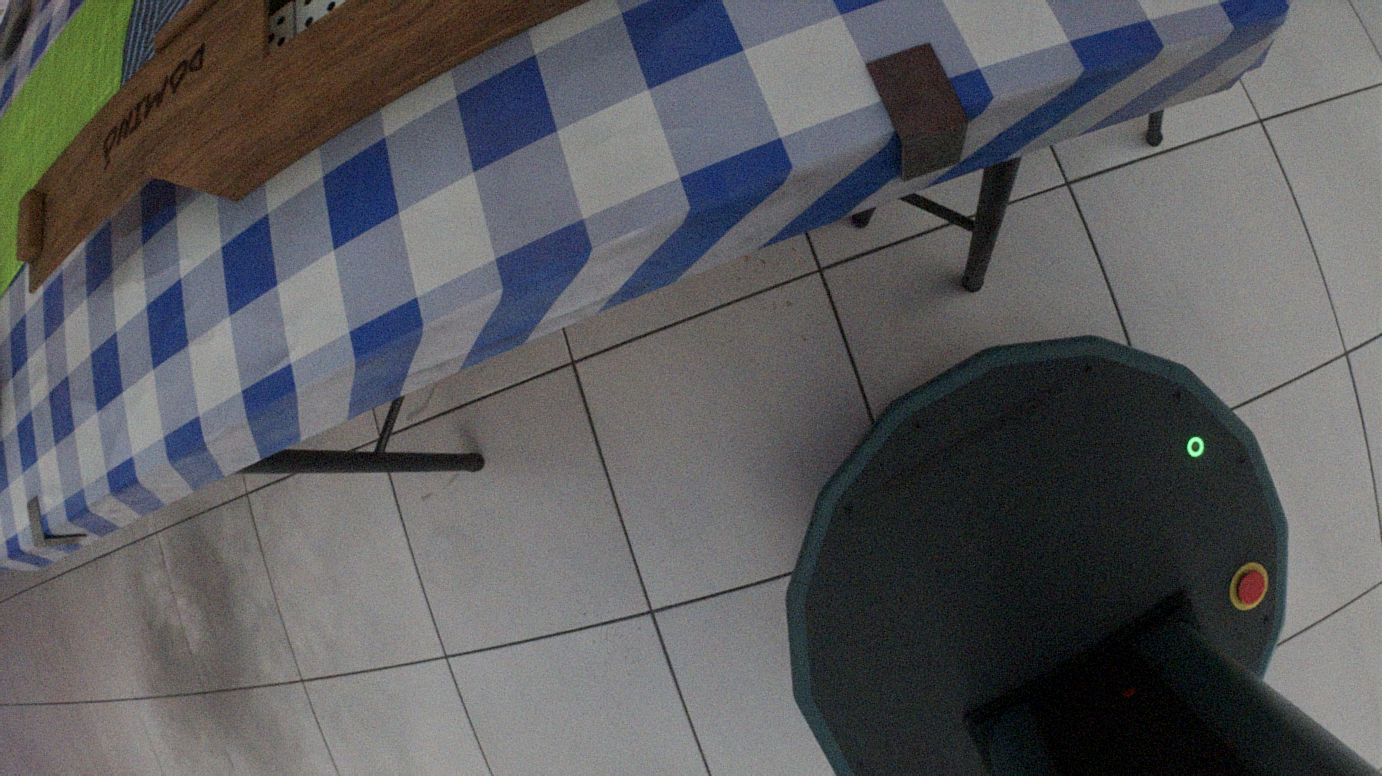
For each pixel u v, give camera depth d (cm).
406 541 106.7
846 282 93.0
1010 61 18.7
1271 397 78.0
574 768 98.5
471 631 103.4
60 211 23.1
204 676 119.1
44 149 31.2
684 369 97.5
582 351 101.0
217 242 25.6
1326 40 75.3
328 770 110.0
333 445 111.0
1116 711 48.6
